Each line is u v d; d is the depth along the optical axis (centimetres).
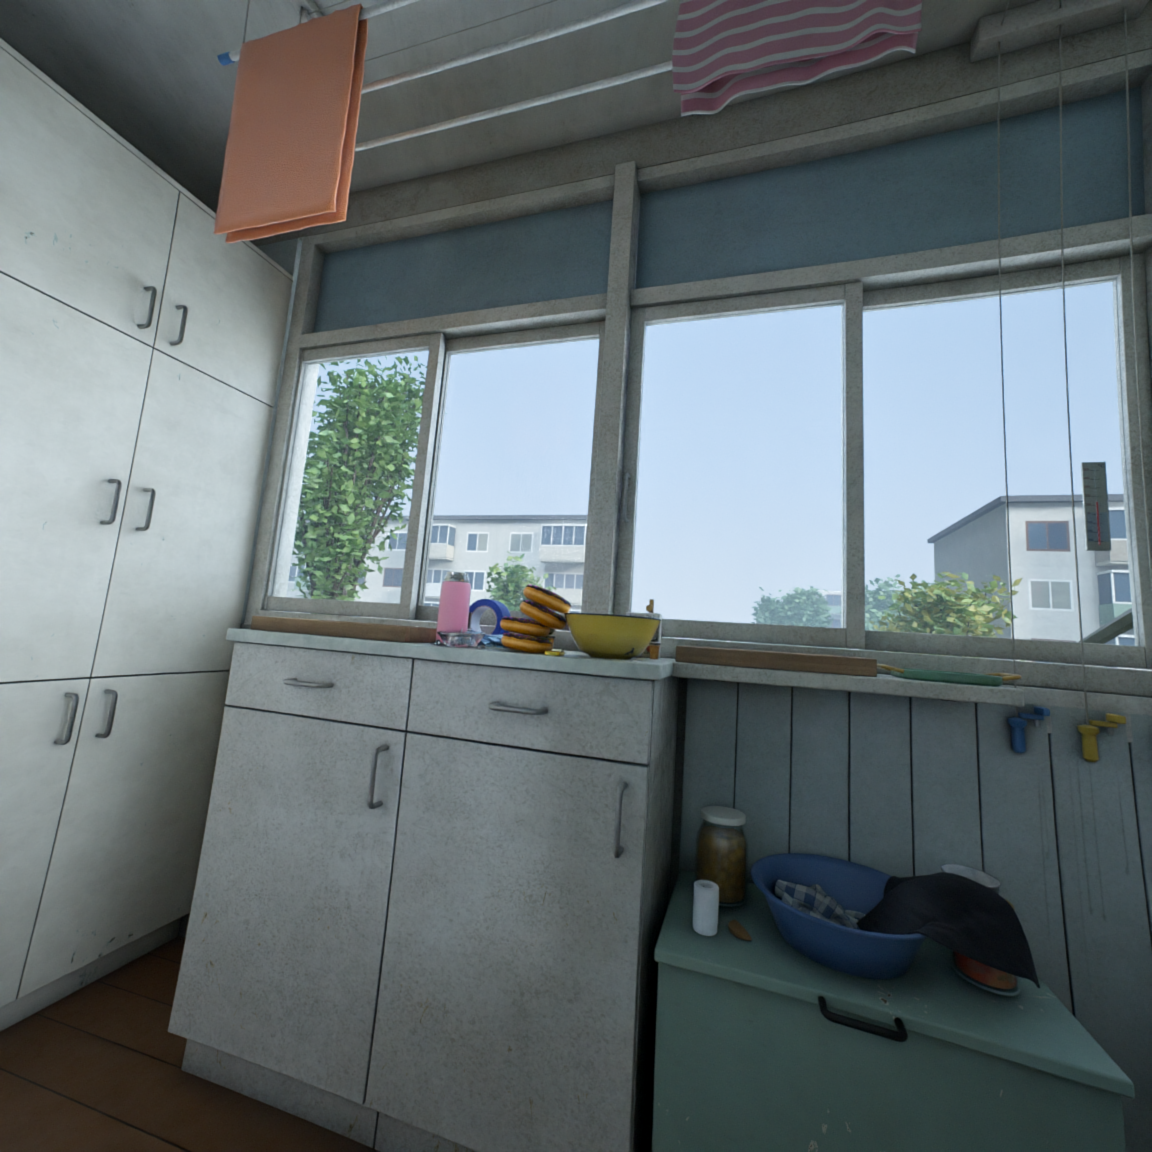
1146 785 102.6
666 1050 88.7
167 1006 137.2
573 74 146.1
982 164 133.6
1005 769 109.0
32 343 125.2
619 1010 90.0
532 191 167.5
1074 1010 101.3
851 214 141.4
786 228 146.2
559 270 166.0
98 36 148.5
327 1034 105.1
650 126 158.2
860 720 118.0
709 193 154.7
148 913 152.1
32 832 127.7
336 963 106.8
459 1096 95.8
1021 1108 75.2
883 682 99.6
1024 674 111.4
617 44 138.3
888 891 101.3
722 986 87.6
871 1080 80.2
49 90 128.8
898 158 140.0
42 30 148.6
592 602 138.6
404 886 104.9
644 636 105.5
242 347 174.2
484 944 98.4
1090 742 103.5
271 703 121.1
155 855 153.0
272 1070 112.9
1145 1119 96.8
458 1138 94.8
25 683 125.2
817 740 120.0
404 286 183.9
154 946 158.9
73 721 130.5
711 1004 87.7
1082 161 127.3
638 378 148.6
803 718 121.5
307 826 113.5
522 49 141.0
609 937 92.1
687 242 154.5
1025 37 128.0
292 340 189.2
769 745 122.8
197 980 115.8
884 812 114.1
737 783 123.6
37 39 151.1
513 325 165.4
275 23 140.4
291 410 185.3
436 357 170.5
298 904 111.3
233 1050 110.7
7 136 121.9
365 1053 102.2
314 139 106.0
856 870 107.2
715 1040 86.8
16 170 123.1
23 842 126.3
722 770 125.0
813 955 88.7
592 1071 89.9
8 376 121.4
